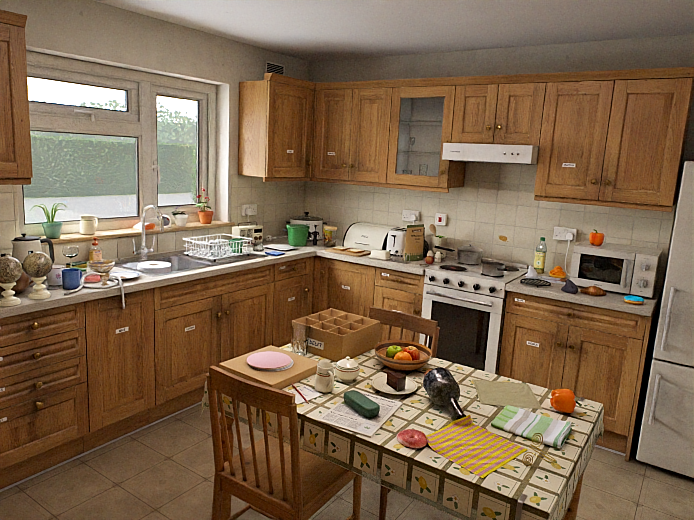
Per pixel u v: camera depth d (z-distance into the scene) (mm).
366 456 1690
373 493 2630
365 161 4115
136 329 2913
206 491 2579
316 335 2365
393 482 1641
